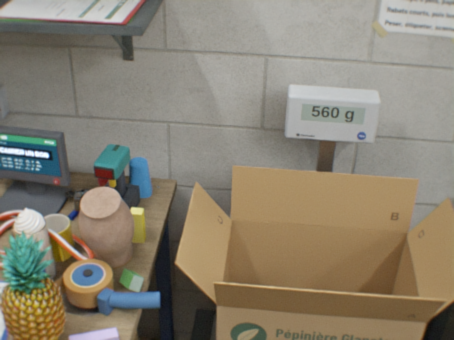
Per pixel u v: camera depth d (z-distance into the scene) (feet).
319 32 4.833
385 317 4.316
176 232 6.169
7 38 5.167
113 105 5.426
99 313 4.318
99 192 4.366
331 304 4.172
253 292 4.113
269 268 5.593
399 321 4.361
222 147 5.543
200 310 6.641
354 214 5.164
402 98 5.067
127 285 4.309
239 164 5.625
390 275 5.481
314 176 5.044
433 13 4.627
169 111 5.397
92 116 5.515
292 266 5.548
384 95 5.072
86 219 4.265
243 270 5.643
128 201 5.136
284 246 5.425
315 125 4.843
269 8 4.771
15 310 3.745
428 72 4.909
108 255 4.475
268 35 4.898
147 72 5.206
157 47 5.066
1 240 4.961
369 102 4.680
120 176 5.098
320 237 5.323
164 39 5.019
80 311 4.327
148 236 5.039
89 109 5.477
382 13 4.678
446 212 4.837
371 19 4.721
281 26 4.843
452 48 4.769
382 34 4.770
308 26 4.816
